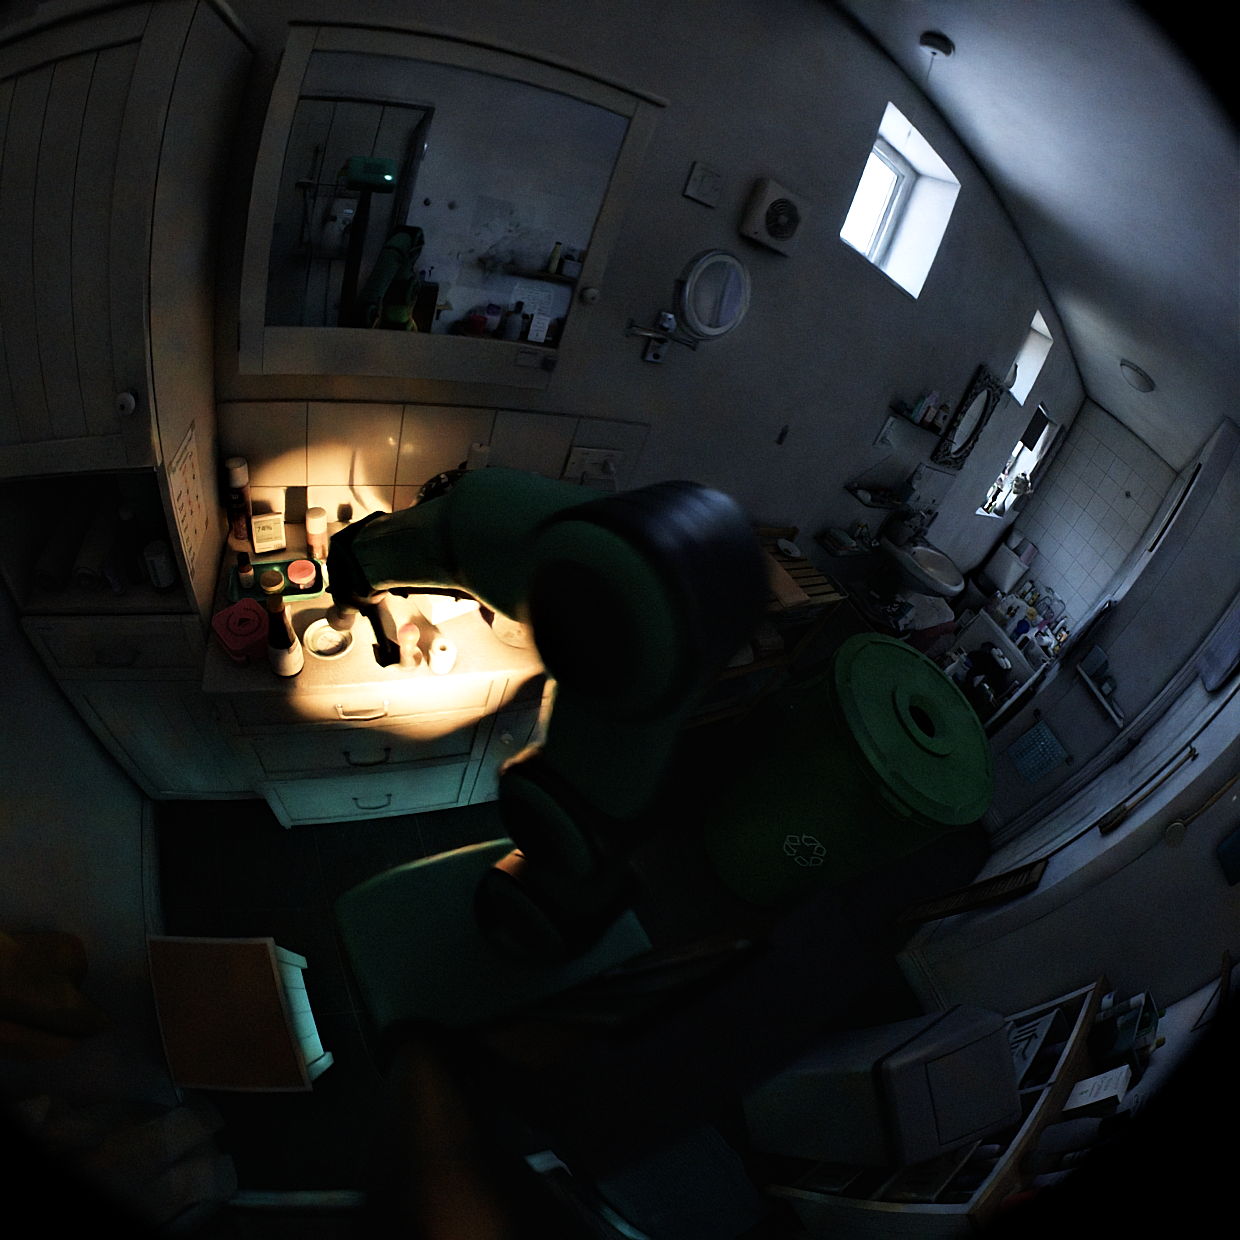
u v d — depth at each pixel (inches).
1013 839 60.77
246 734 31.96
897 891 57.40
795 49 23.93
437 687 36.33
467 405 40.53
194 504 26.89
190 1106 11.21
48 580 21.78
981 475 91.96
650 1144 4.71
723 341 44.86
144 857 32.91
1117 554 93.10
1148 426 65.89
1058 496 114.75
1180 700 32.64
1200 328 18.87
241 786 42.72
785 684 56.46
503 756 48.51
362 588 16.58
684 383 46.88
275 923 37.52
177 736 34.09
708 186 32.67
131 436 18.30
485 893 17.03
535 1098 5.68
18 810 15.39
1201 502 32.00
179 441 23.03
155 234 13.63
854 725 39.95
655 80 25.26
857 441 63.52
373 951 13.66
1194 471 35.05
